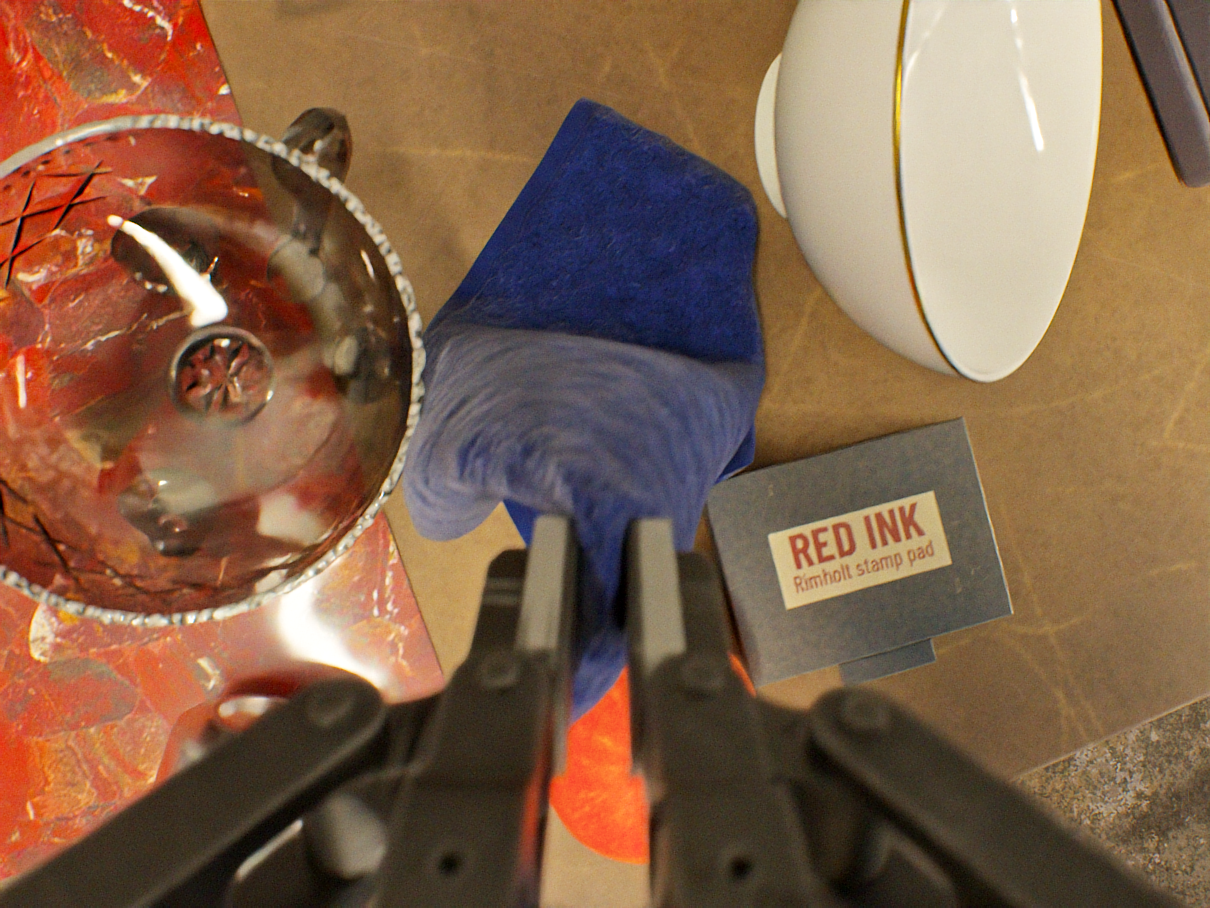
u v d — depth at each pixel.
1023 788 1.313
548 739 0.109
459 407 0.223
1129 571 0.388
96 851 0.084
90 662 0.345
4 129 0.349
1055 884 0.083
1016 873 0.084
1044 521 0.385
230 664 0.350
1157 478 0.391
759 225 0.377
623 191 0.356
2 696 0.342
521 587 0.134
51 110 0.351
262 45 0.361
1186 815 1.336
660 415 0.215
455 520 0.249
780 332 0.377
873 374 0.380
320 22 0.363
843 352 0.379
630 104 0.374
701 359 0.344
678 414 0.229
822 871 0.105
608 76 0.374
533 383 0.205
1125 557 0.388
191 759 0.288
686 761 0.096
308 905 0.101
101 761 0.344
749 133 0.378
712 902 0.075
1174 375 0.393
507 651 0.112
